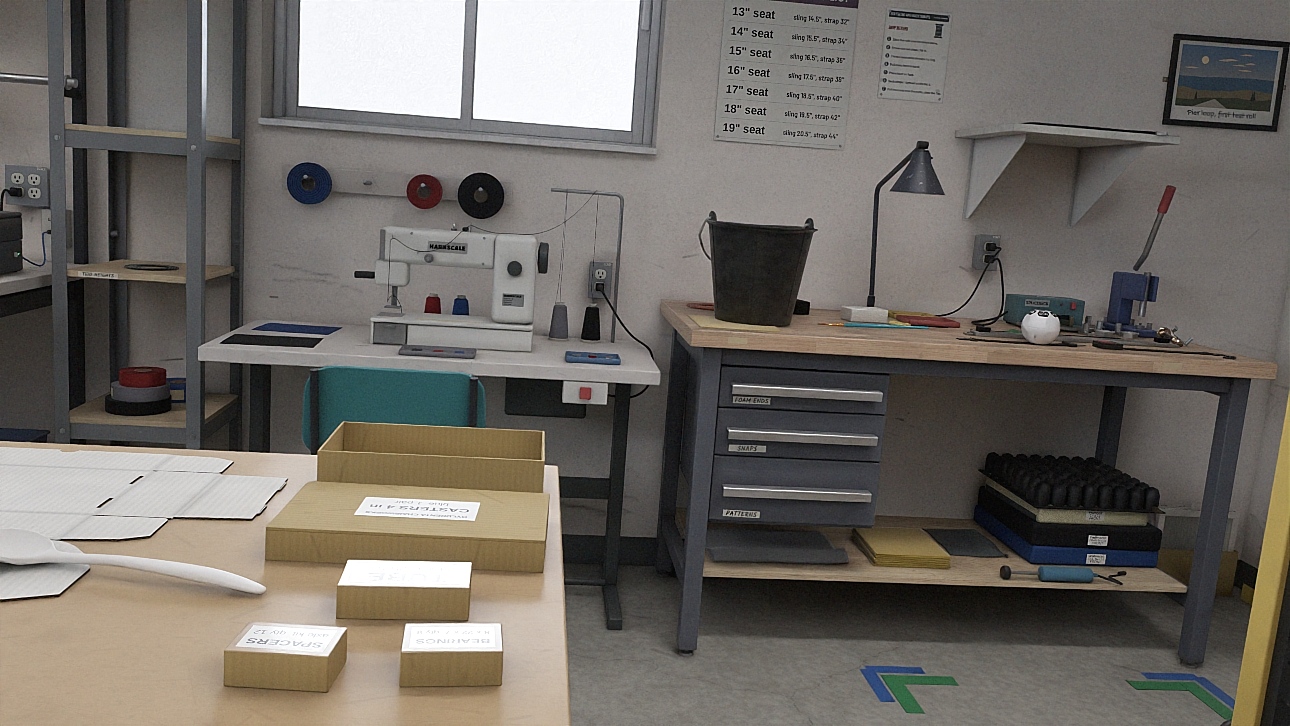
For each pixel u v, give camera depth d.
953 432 3.447
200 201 2.703
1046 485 3.010
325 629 0.774
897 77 3.233
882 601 3.260
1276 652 1.315
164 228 3.098
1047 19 3.250
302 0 3.196
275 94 3.193
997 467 3.299
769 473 2.720
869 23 3.199
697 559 2.724
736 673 2.691
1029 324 2.766
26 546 0.939
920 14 3.208
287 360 2.645
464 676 0.758
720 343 2.593
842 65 3.208
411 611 0.865
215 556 0.974
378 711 0.716
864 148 3.261
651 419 3.339
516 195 3.181
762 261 2.682
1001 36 3.245
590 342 3.161
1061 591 3.465
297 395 3.217
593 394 2.739
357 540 0.977
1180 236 3.410
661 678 2.633
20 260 2.730
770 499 2.732
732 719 2.452
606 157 3.189
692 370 3.128
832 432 2.716
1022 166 3.320
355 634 0.832
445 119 3.288
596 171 3.193
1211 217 3.410
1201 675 2.887
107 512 1.064
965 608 3.252
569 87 3.285
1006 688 2.719
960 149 3.291
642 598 3.143
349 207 3.139
